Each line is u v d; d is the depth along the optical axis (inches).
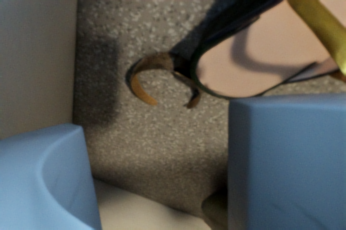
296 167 2.22
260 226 2.79
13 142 2.53
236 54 7.78
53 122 12.19
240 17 7.14
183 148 14.38
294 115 2.13
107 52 10.83
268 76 8.03
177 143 14.19
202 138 13.26
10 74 6.97
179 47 9.68
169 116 12.72
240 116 2.94
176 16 8.82
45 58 8.73
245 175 2.91
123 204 20.71
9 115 7.76
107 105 13.45
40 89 9.28
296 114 2.11
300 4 5.30
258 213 2.77
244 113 2.77
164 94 11.71
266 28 7.01
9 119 7.85
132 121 13.86
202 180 16.35
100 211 20.37
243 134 2.87
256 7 6.66
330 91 9.27
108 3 9.17
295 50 7.23
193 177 16.39
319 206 2.11
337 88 9.10
